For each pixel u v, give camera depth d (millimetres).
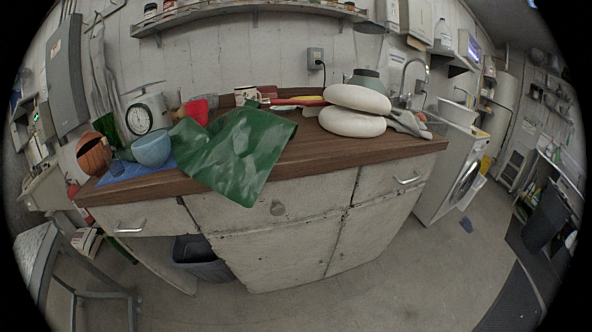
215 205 317
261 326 592
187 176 254
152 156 237
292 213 388
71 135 396
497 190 1237
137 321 394
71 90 236
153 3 275
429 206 1018
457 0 432
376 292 719
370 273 835
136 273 687
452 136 758
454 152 762
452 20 588
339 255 623
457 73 806
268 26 567
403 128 419
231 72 650
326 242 518
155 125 456
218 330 535
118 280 570
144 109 404
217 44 556
